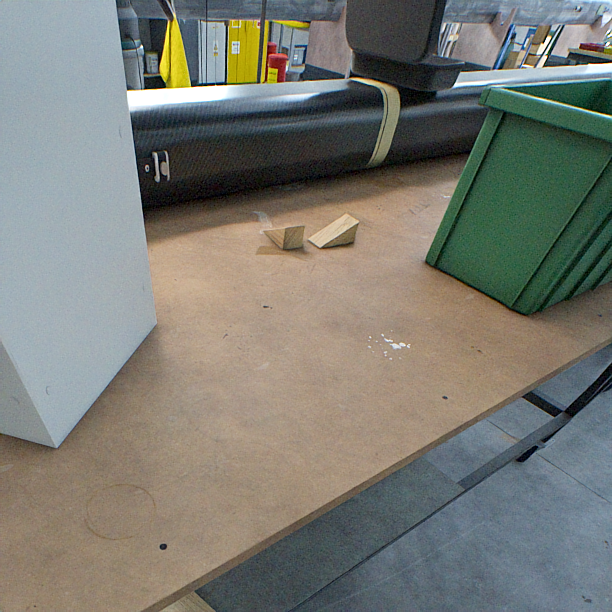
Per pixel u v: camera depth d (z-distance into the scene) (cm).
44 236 32.5
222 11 268.4
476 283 68.4
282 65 540.0
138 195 43.8
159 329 56.5
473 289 69.3
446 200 94.7
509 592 142.2
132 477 40.8
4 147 26.9
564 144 52.1
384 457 44.6
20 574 33.9
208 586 100.9
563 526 160.9
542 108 51.5
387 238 79.8
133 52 203.1
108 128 36.2
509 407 203.0
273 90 79.7
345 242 76.6
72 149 32.8
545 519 162.4
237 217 81.3
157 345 54.2
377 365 54.7
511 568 148.0
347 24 88.8
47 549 35.4
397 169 106.4
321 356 55.1
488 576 145.5
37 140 29.3
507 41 621.7
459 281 70.8
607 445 190.7
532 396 159.3
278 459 43.5
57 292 35.8
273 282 66.4
